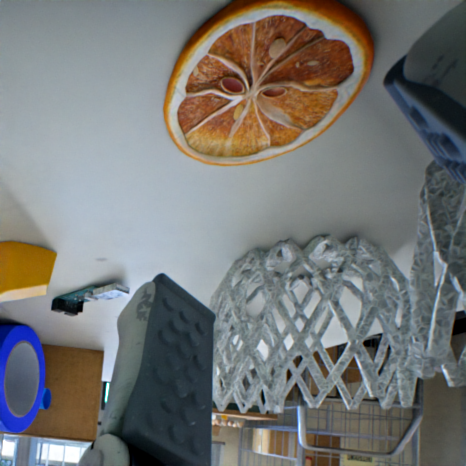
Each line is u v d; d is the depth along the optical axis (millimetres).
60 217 181
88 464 56
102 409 1650
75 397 502
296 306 233
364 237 171
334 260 186
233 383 175
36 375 445
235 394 356
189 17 88
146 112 115
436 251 85
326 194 145
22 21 92
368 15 83
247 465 2980
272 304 164
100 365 509
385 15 83
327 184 139
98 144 131
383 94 102
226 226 174
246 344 169
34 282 213
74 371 505
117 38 94
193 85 103
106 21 90
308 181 138
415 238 168
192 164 136
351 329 150
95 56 99
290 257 190
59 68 104
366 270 155
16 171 150
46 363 504
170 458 56
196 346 69
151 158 135
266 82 100
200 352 69
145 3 86
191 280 241
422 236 95
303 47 90
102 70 103
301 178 137
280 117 111
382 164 127
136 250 207
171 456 56
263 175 138
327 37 86
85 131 125
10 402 441
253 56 94
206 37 89
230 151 125
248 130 117
